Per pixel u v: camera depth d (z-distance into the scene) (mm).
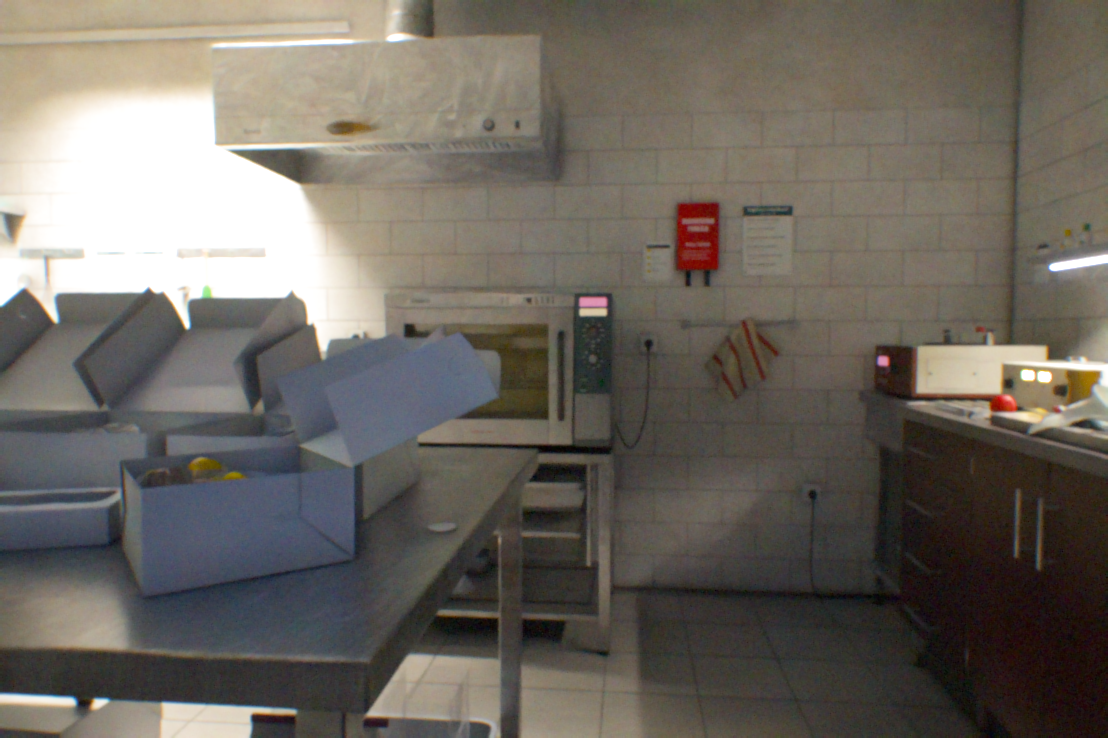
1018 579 1796
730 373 3128
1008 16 3087
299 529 728
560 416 2505
